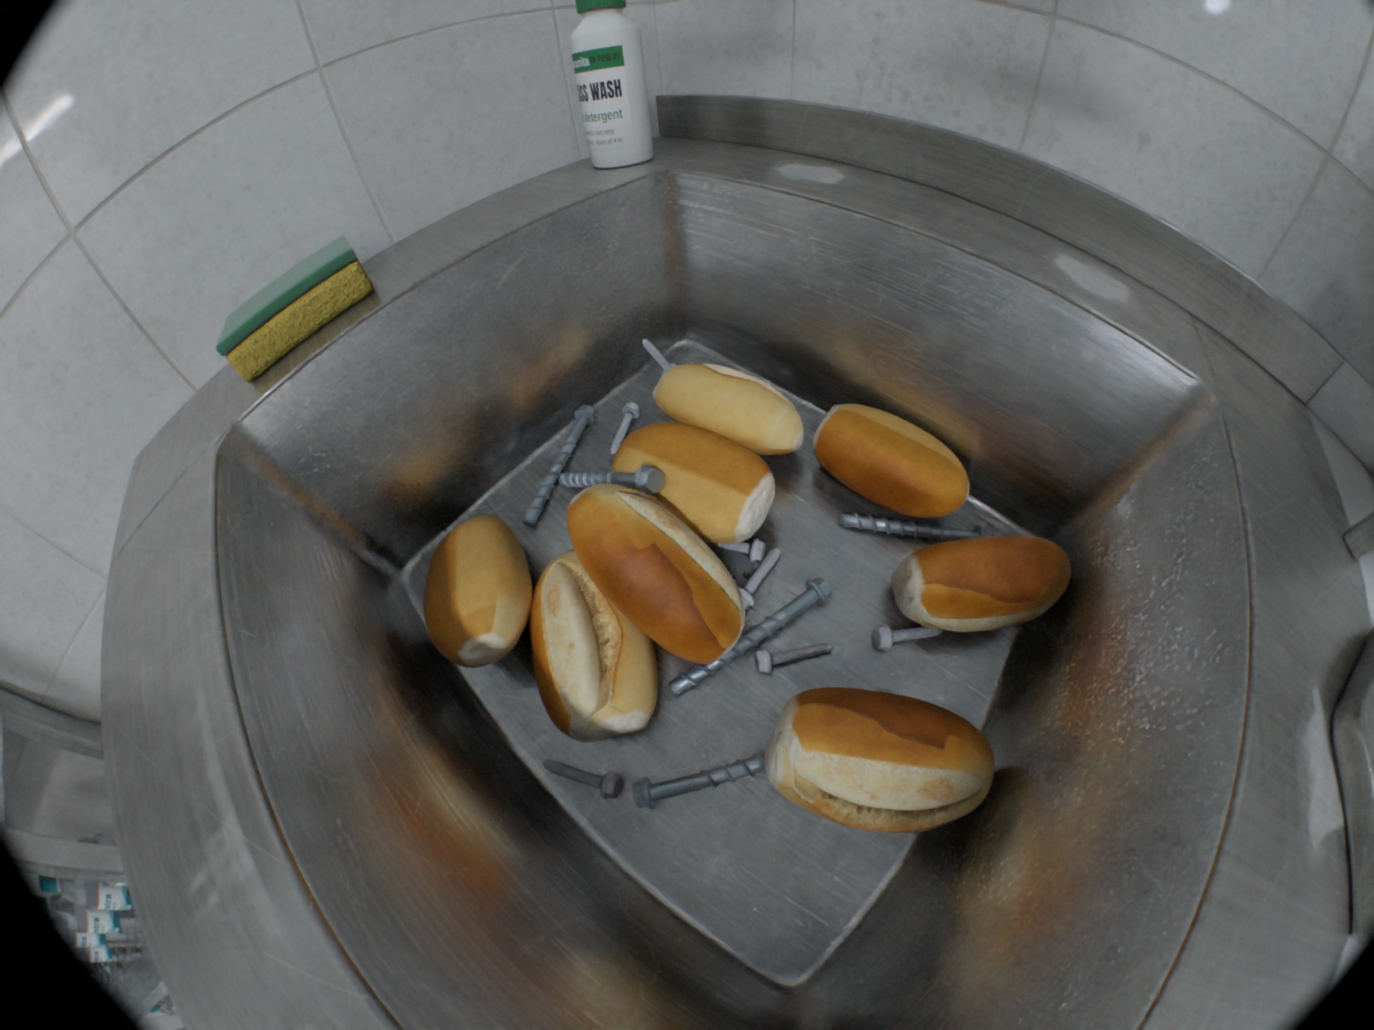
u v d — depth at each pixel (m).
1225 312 0.152
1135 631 0.127
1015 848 0.105
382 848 0.072
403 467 0.251
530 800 0.174
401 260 0.227
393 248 0.248
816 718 0.169
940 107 0.223
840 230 0.242
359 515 0.235
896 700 0.176
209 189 0.118
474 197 0.291
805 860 0.172
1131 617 0.135
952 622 0.211
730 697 0.235
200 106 0.081
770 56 0.268
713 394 0.294
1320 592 0.059
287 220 0.178
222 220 0.137
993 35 0.159
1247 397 0.126
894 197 0.244
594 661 0.205
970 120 0.216
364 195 0.216
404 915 0.056
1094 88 0.141
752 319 0.357
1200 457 0.129
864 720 0.163
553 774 0.204
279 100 0.124
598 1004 0.066
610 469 0.343
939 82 0.209
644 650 0.220
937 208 0.235
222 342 0.132
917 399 0.292
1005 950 0.065
